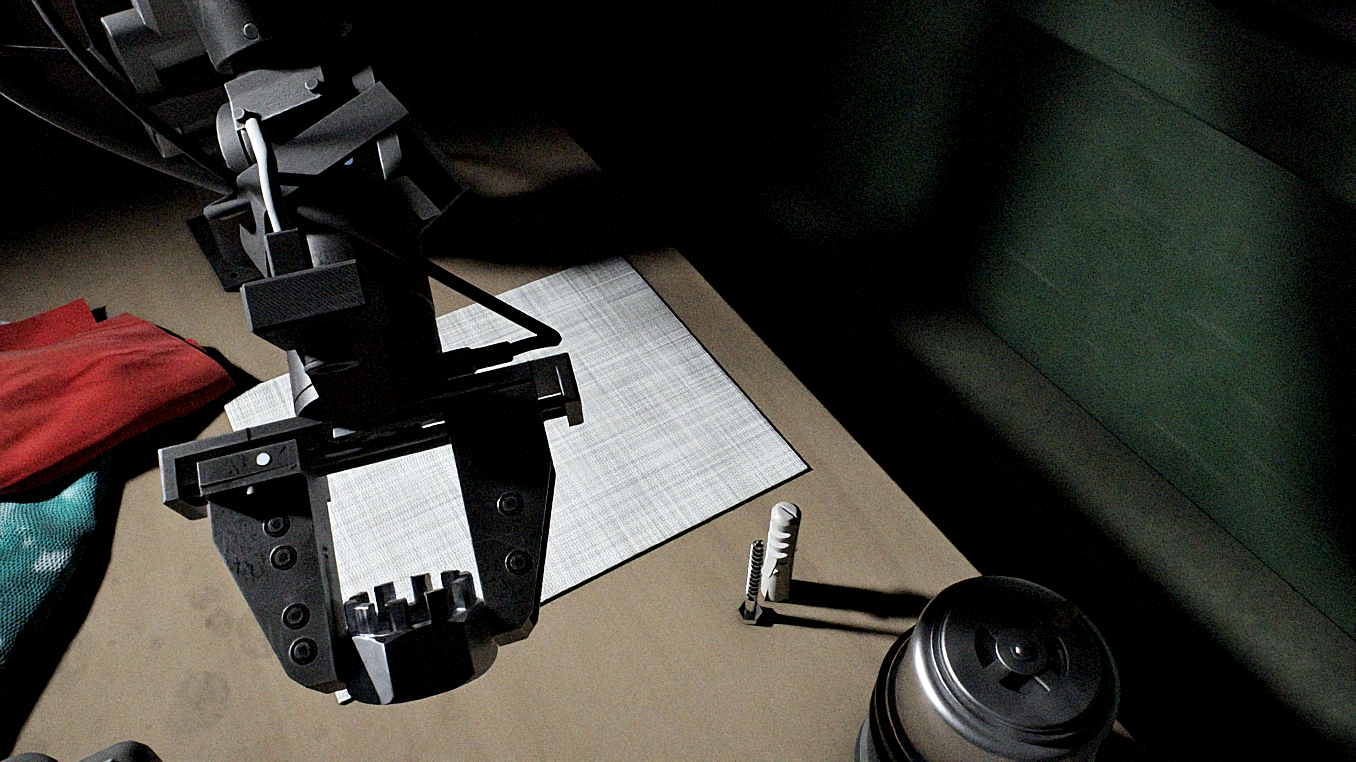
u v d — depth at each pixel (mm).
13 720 465
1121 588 621
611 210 734
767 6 2567
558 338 384
